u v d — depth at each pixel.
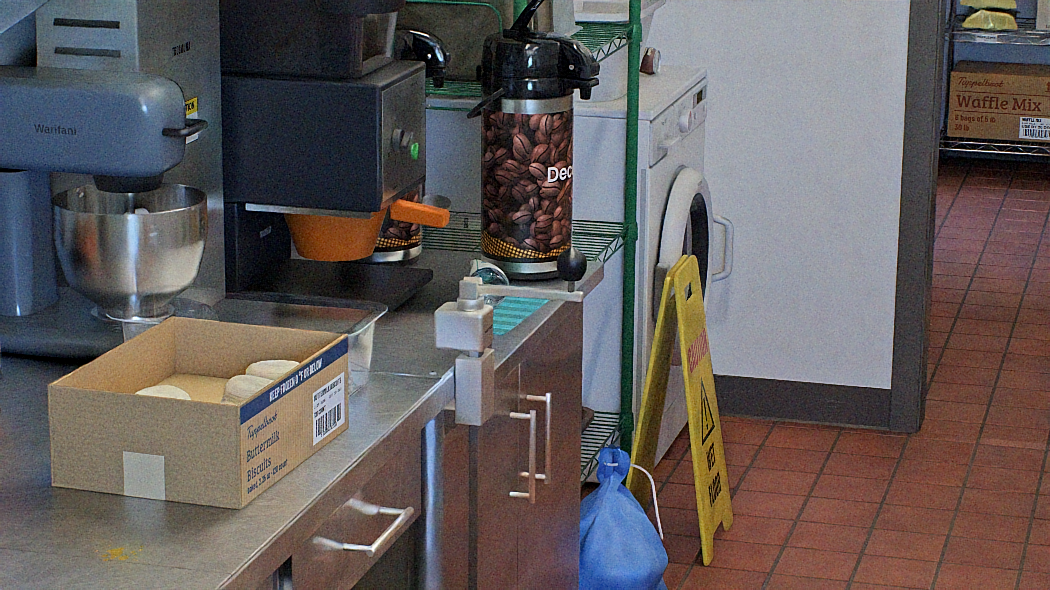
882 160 5.669
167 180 3.530
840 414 5.841
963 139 8.937
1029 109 8.472
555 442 4.039
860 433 5.795
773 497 5.346
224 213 3.792
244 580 2.447
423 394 3.000
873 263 5.734
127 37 3.395
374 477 2.881
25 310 3.201
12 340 3.132
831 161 5.701
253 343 2.875
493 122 3.975
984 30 8.432
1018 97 8.473
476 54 4.293
